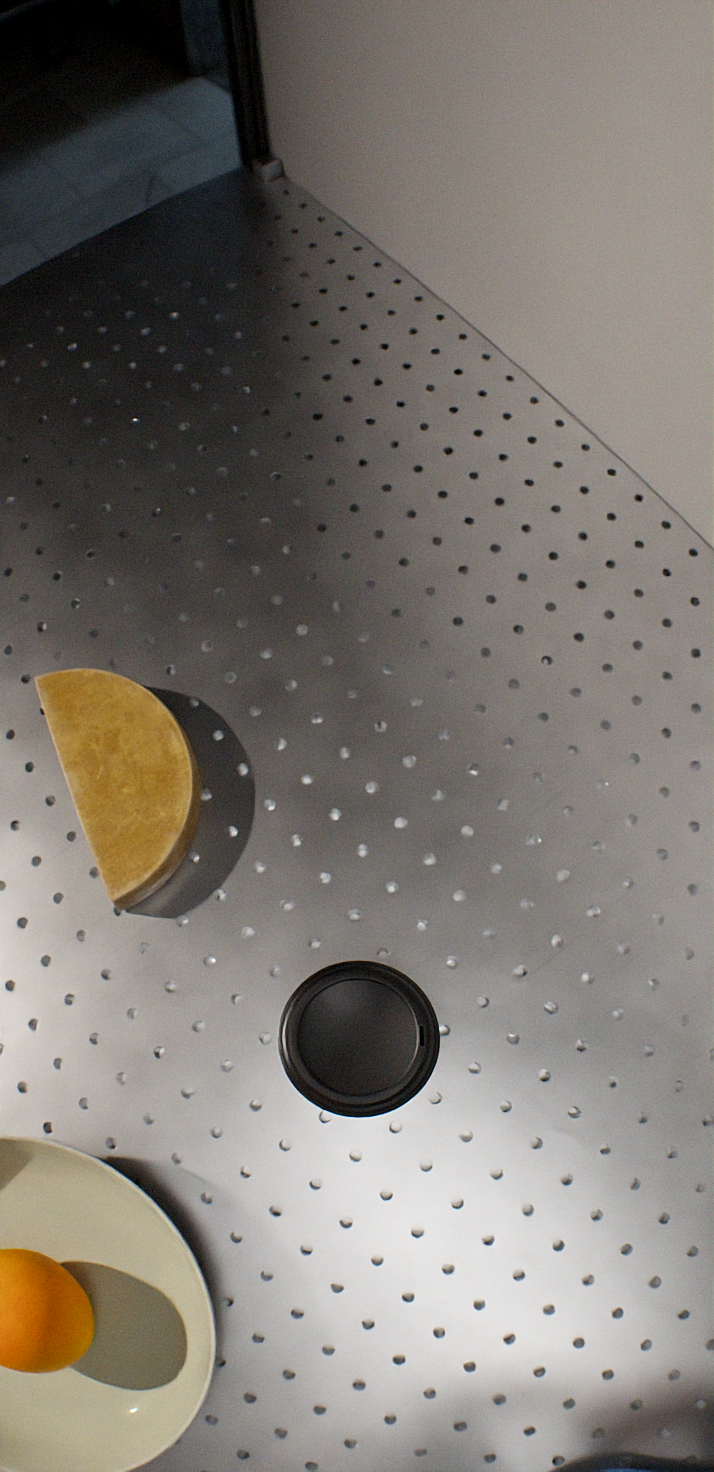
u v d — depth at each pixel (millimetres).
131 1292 412
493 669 554
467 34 456
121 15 2076
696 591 575
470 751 534
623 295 508
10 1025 472
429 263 655
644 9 353
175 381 644
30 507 603
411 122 556
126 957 488
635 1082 461
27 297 687
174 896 502
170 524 595
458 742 536
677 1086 470
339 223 713
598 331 549
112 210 1777
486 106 489
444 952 490
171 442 622
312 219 716
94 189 1812
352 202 684
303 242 704
